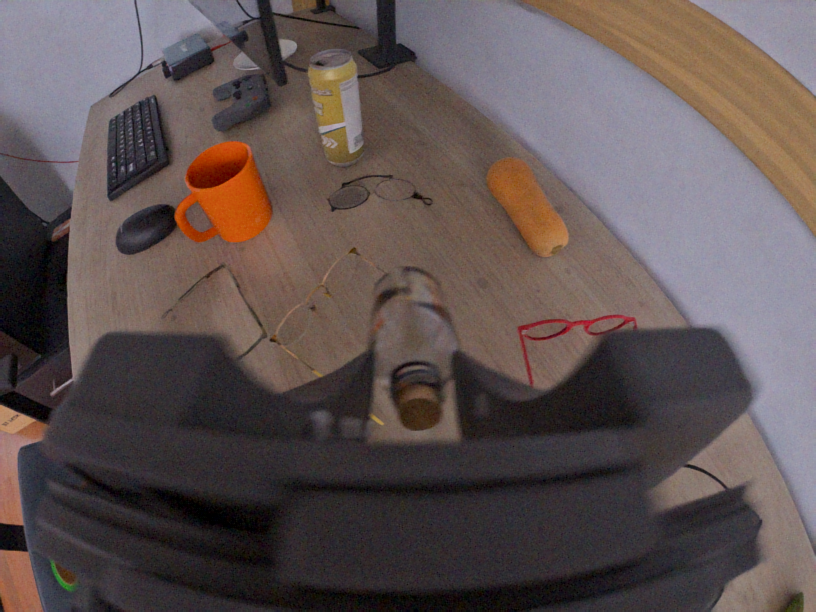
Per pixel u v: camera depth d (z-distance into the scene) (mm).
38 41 465
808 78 149
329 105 396
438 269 416
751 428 319
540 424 55
